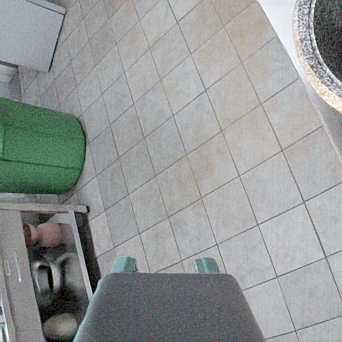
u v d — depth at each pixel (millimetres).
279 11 463
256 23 1472
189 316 66
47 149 1962
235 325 63
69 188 2197
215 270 180
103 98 2102
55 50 2531
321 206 1240
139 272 91
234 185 1483
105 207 2001
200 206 1586
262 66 1440
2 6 2169
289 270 1294
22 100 2796
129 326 62
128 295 75
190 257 1596
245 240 1426
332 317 1166
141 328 61
